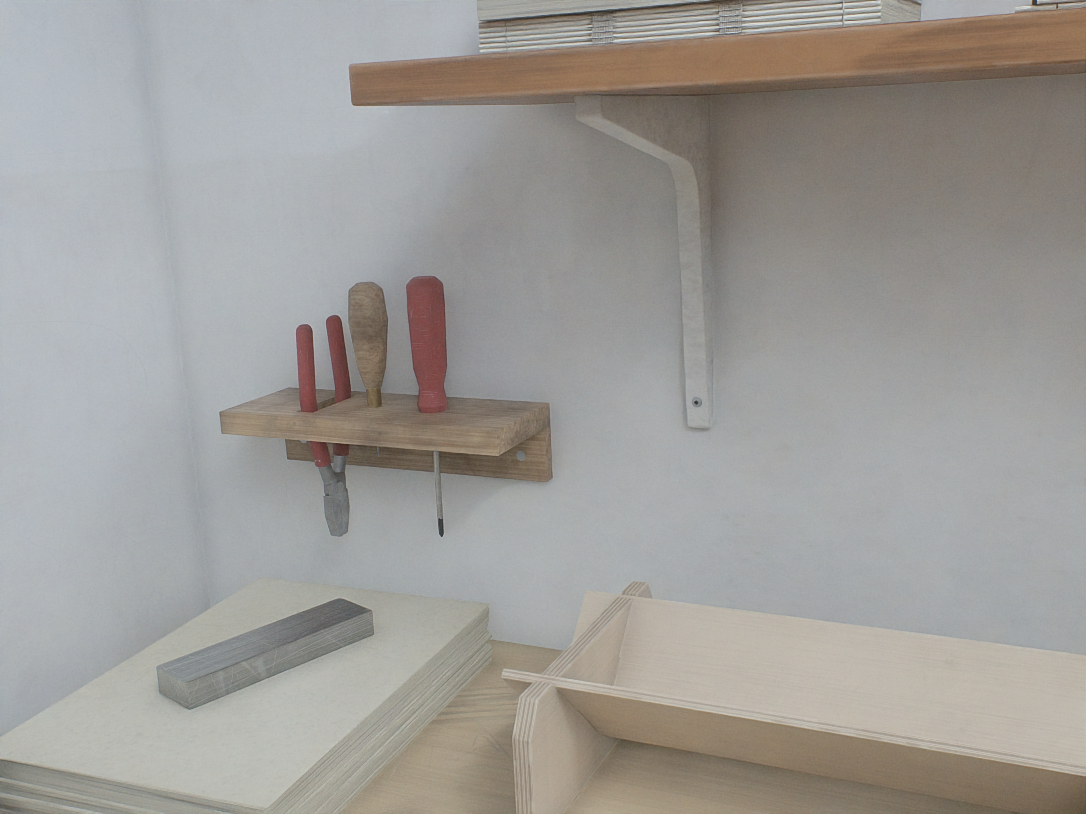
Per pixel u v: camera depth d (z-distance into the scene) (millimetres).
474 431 837
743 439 852
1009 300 758
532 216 879
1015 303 757
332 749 725
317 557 1036
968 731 704
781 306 818
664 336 858
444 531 976
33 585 914
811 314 811
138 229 992
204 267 1014
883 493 819
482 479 949
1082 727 685
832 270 799
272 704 781
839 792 736
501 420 859
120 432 986
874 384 805
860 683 739
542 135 861
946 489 801
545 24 647
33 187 893
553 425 912
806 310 812
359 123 921
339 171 938
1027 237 745
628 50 576
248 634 843
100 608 978
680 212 804
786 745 680
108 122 956
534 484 931
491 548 961
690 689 772
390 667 827
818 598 856
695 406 845
